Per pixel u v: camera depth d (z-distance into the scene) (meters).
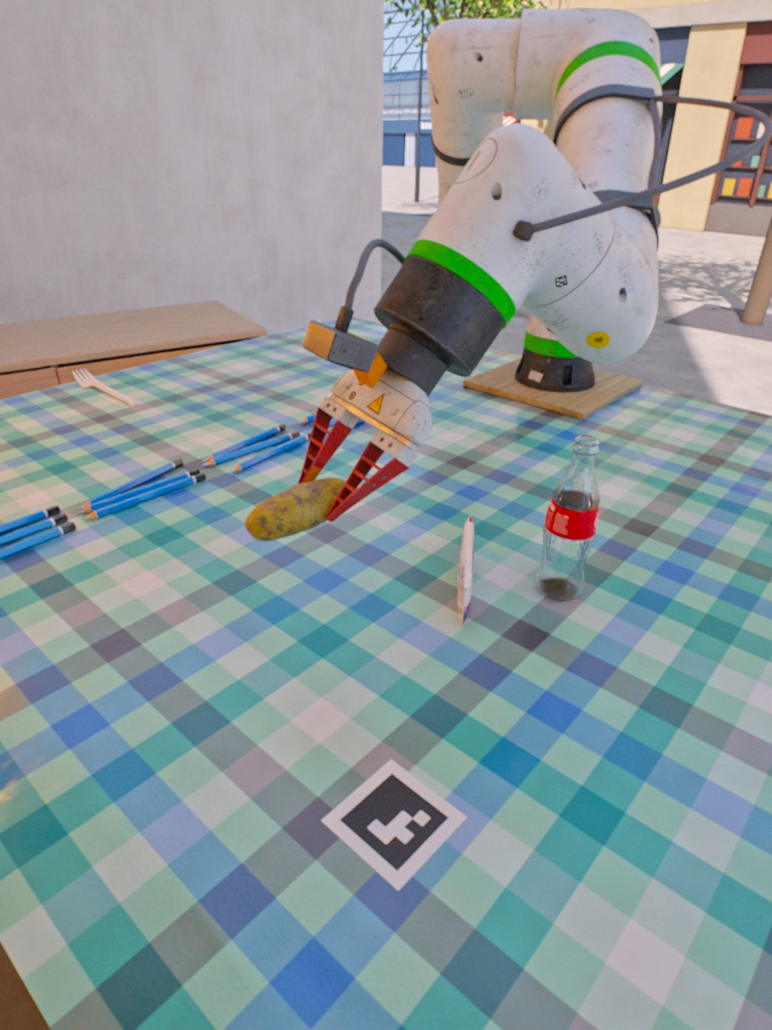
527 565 0.731
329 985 0.359
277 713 0.536
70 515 0.816
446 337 0.503
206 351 1.469
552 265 0.526
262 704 0.544
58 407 1.150
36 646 0.602
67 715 0.529
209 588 0.686
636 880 0.414
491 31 0.786
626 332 0.575
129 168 2.763
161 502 0.848
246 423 1.091
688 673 0.582
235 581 0.697
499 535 0.787
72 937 0.378
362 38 3.429
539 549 0.760
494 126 0.886
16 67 2.325
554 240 0.511
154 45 2.659
